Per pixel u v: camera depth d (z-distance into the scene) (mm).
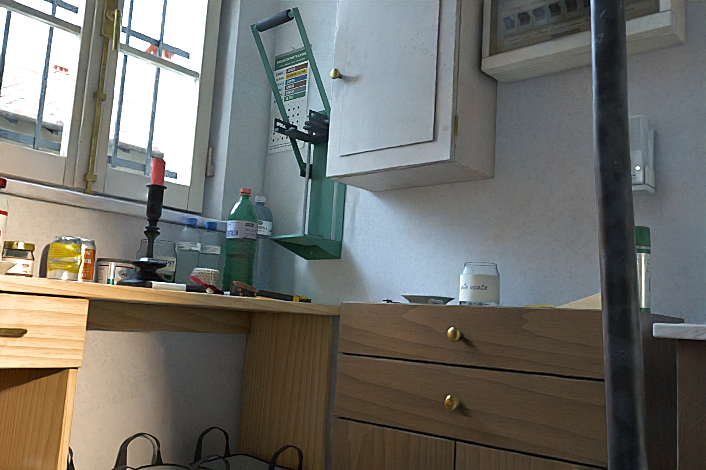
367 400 1295
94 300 1610
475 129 1462
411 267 1642
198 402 1859
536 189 1443
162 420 1770
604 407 989
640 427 104
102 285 1261
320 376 1753
